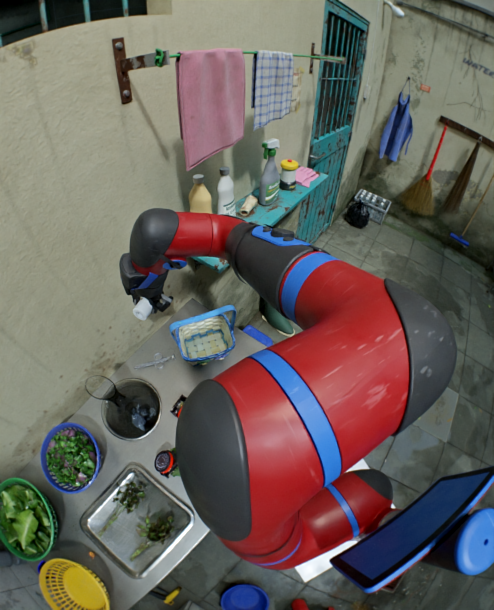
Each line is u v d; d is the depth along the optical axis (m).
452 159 1.981
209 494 0.116
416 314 0.162
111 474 0.656
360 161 2.538
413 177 2.406
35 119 0.331
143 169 0.626
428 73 1.558
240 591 0.831
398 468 1.252
